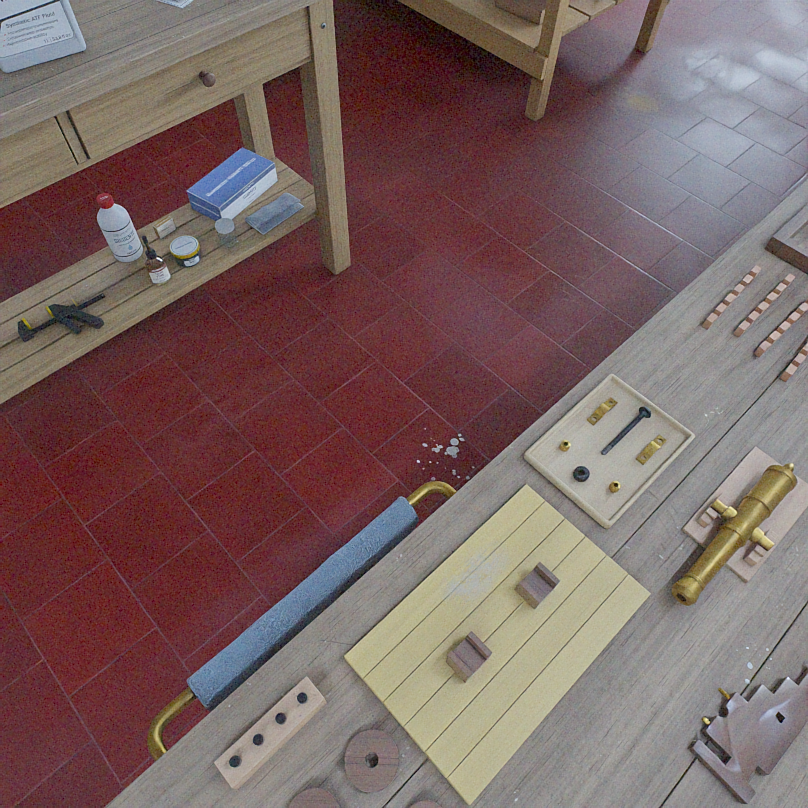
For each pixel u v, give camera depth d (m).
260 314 1.817
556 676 0.555
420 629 0.574
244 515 1.494
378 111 2.332
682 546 0.631
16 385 1.438
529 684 0.551
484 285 1.888
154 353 1.739
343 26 2.637
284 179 1.823
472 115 2.328
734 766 0.522
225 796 0.514
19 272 1.888
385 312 1.827
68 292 1.586
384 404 1.662
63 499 1.509
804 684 0.556
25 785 1.202
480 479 0.667
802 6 2.774
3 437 1.594
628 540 0.635
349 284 1.882
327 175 1.608
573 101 2.382
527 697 0.545
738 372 0.745
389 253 1.952
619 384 0.724
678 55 2.557
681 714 0.551
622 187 2.129
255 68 1.281
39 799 1.191
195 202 1.718
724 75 2.487
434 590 0.593
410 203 2.073
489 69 2.486
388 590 0.604
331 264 1.875
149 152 2.190
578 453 0.680
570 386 1.701
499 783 0.522
